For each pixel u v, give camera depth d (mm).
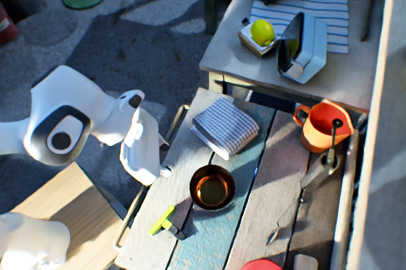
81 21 2366
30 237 753
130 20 2338
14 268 817
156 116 1883
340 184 835
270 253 757
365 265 261
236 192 840
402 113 334
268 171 865
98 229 940
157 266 756
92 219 956
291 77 880
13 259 810
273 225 791
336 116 842
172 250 775
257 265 670
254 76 939
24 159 1784
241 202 825
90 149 1793
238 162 883
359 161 1001
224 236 783
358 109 882
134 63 2112
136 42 2214
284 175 857
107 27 2310
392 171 301
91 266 887
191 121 962
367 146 333
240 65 956
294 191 833
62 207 981
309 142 849
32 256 807
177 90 1974
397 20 405
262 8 1081
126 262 765
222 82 1060
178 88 1981
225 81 1059
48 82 469
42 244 810
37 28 2345
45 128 463
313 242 764
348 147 867
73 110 489
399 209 283
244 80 967
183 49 2152
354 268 264
